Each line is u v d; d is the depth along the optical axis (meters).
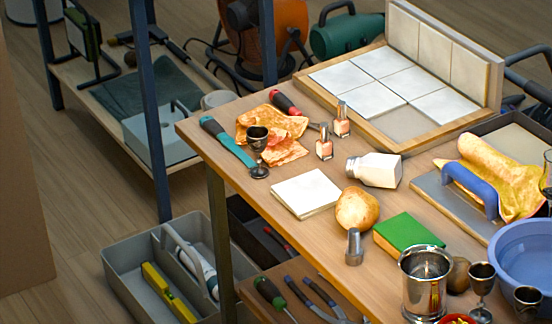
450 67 2.220
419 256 1.739
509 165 1.968
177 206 3.190
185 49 3.727
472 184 1.906
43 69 3.854
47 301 2.895
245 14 3.589
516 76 2.405
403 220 1.892
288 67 3.763
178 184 3.274
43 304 2.886
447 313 1.752
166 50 3.552
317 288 2.447
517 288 1.652
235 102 2.280
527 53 2.478
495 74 2.112
